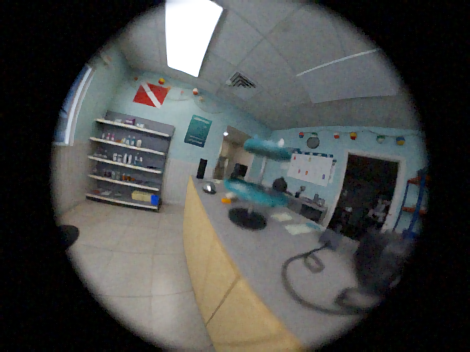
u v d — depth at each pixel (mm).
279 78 938
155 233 911
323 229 383
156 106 1169
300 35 292
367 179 2658
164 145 1429
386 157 563
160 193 1544
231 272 137
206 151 1950
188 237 574
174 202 1785
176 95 1300
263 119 2331
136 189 1258
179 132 1561
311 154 1763
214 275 189
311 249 225
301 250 222
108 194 786
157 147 1365
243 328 64
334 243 214
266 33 372
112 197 827
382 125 545
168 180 1647
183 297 379
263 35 399
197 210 396
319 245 246
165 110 1290
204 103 1643
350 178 3603
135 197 1125
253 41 489
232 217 346
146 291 278
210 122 1829
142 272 398
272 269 152
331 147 1415
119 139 908
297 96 1149
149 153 1303
